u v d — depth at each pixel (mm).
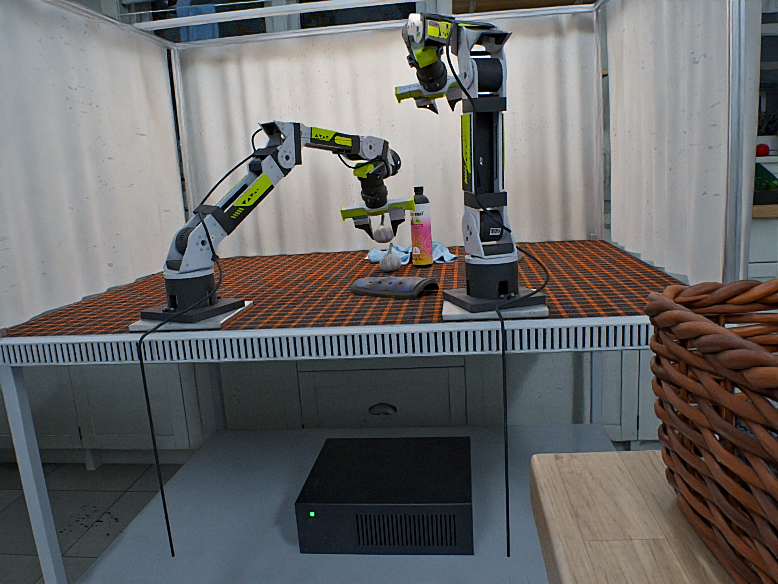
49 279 1381
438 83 1316
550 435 1967
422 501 1379
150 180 1841
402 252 1790
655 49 1355
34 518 1224
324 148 1428
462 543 1377
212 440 2097
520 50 1883
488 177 1118
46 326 1211
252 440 2078
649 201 1482
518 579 1288
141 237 1797
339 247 2070
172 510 1653
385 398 2226
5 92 1256
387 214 2038
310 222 2080
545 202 1971
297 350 1044
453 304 1115
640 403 2133
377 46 1931
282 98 1993
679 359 293
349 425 2260
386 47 1923
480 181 1115
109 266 1638
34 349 1101
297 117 2010
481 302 1047
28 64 1316
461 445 1646
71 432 2372
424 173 2000
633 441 2184
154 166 1883
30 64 1323
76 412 2355
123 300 1439
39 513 1220
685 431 291
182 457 2436
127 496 2200
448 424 2223
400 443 1683
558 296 1180
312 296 1338
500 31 1016
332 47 1947
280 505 1651
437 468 1528
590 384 2038
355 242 2061
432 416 2223
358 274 1584
